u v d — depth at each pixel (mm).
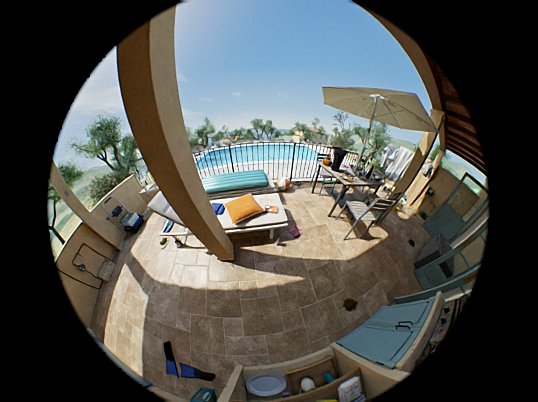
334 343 374
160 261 957
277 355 376
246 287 924
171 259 1027
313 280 961
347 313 594
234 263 1133
